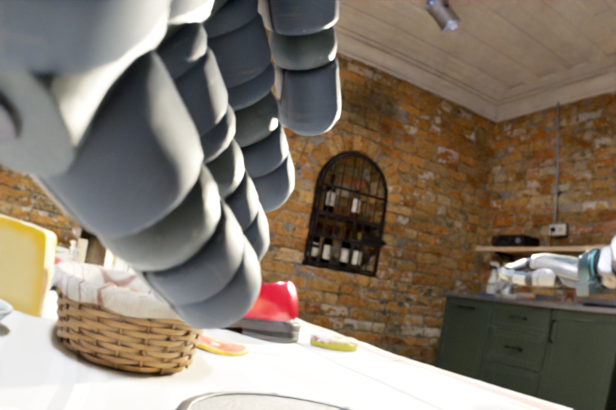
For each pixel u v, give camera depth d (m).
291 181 0.090
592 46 2.618
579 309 2.274
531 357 2.518
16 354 0.297
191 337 0.372
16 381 0.243
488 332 2.897
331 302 3.130
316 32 0.083
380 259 3.330
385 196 3.374
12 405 0.206
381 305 3.300
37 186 2.382
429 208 3.568
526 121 3.651
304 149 3.140
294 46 0.084
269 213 2.992
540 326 2.525
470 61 3.321
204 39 0.052
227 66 0.068
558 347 2.358
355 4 2.897
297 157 3.109
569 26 2.496
